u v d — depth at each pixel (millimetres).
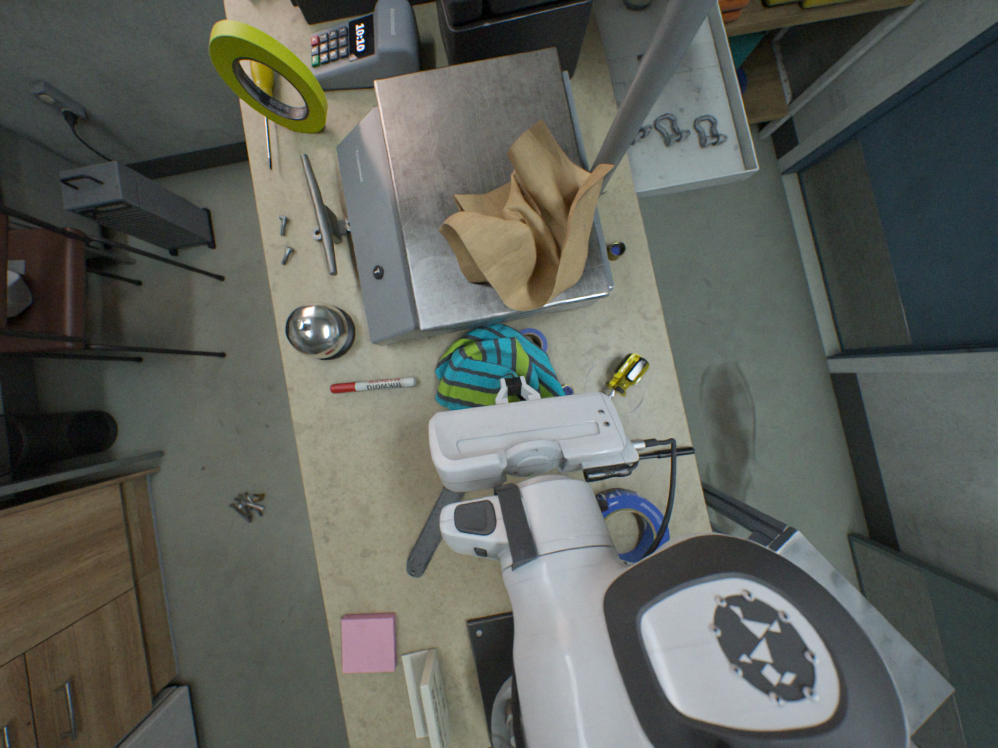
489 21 331
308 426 412
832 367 1359
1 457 1130
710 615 126
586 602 158
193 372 1359
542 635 154
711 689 114
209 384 1357
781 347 1377
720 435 1359
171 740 1173
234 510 1336
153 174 1367
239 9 435
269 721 1301
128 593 1152
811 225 1388
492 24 332
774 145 1409
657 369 417
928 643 1130
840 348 1378
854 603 483
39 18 814
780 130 1371
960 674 1059
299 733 1300
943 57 896
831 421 1364
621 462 257
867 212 1187
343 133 428
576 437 265
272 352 1364
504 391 318
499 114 322
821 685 106
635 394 416
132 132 1167
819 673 108
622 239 424
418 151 320
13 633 880
